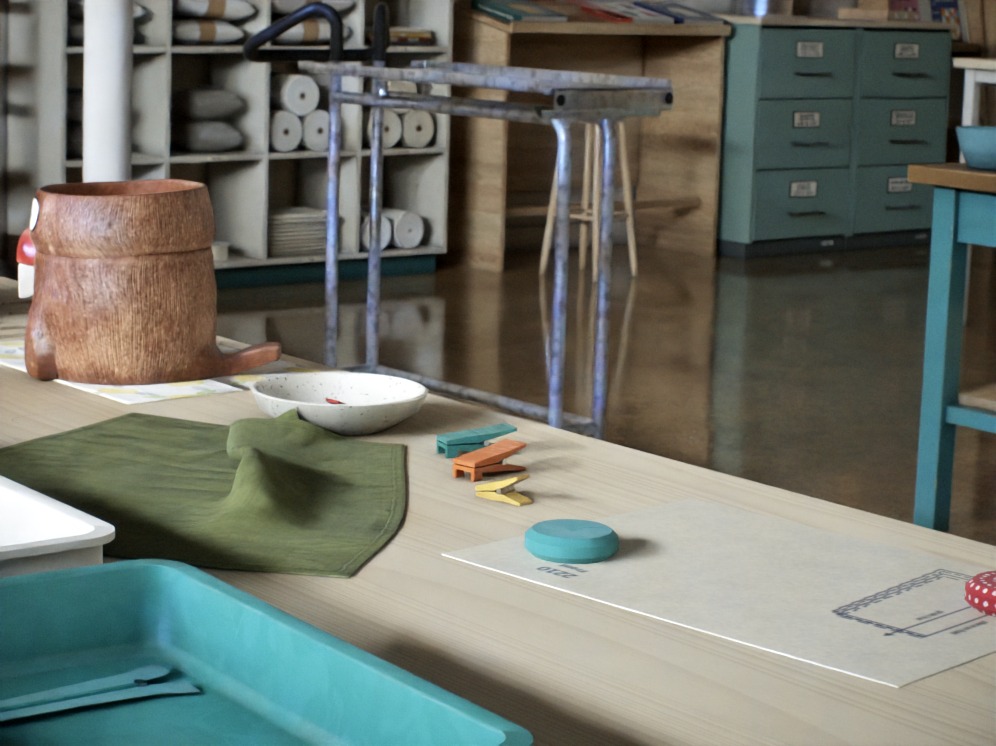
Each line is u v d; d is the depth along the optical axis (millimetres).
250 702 926
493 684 977
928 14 10329
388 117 8115
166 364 1649
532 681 983
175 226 1637
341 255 8041
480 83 4089
